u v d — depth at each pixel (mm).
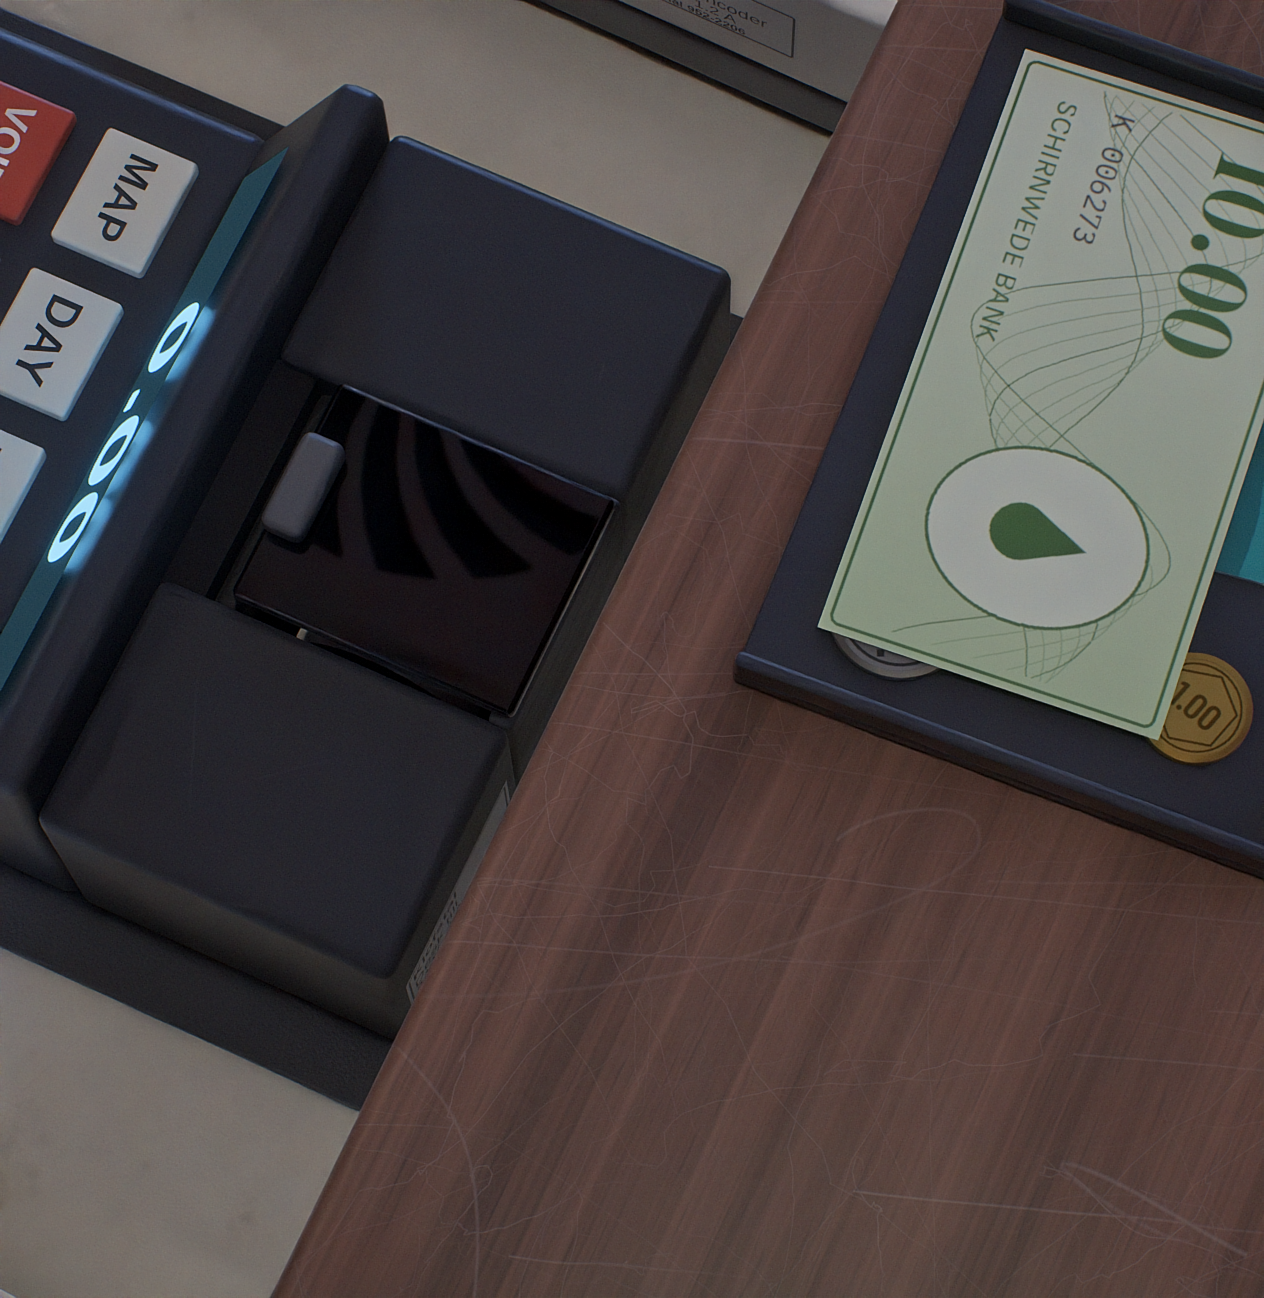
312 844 959
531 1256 692
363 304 1004
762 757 720
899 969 707
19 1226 1016
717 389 744
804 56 1067
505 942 710
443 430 997
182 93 1113
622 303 1004
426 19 1124
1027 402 734
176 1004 1030
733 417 741
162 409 983
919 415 734
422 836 960
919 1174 695
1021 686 717
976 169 752
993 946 708
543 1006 706
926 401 734
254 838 960
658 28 1096
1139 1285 689
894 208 754
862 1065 702
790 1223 693
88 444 1036
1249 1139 697
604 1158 697
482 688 1007
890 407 737
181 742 968
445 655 994
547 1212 694
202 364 979
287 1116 1024
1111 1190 694
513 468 999
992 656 718
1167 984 706
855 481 733
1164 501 727
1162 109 754
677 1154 697
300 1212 1016
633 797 718
